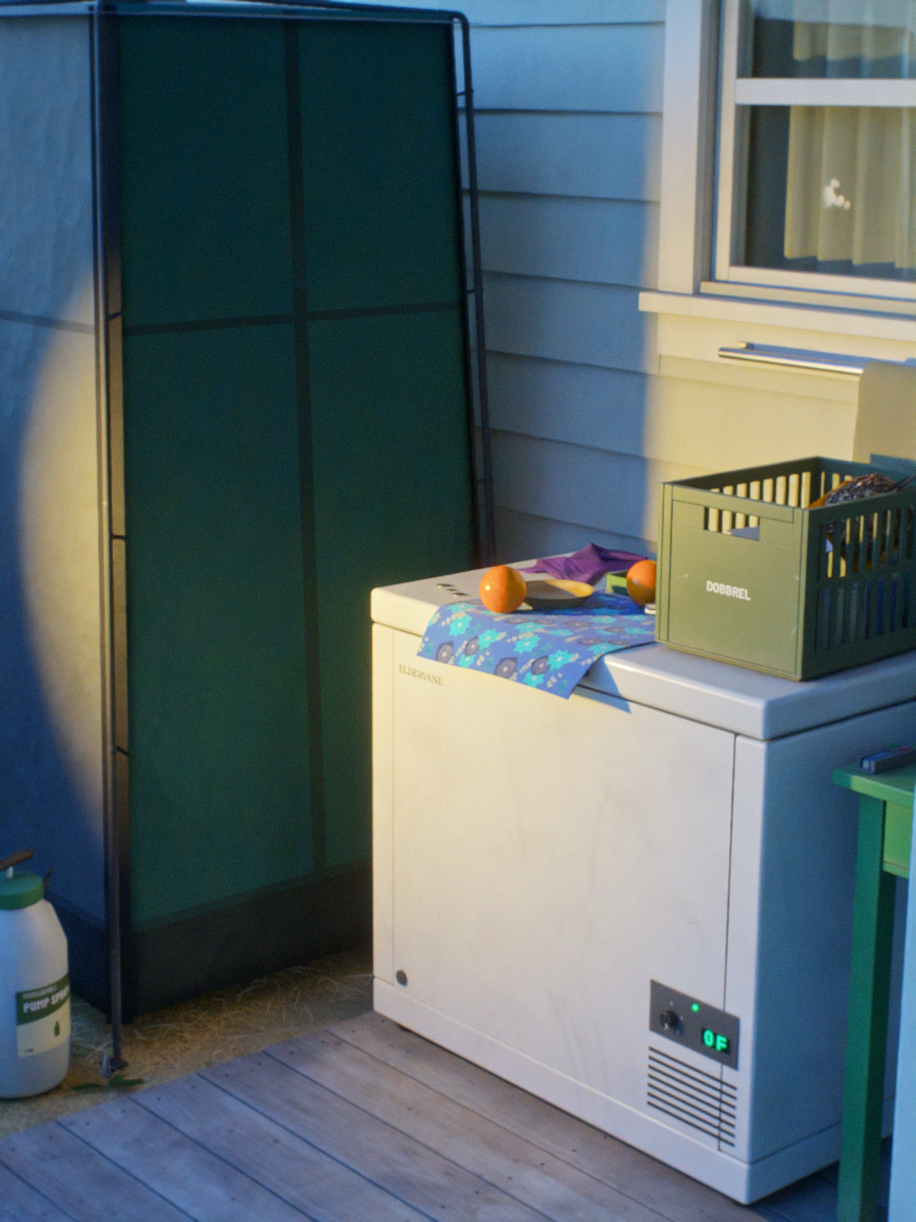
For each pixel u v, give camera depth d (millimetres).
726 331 3968
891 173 3841
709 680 3246
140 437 3747
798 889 3263
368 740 4188
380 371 4076
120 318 3674
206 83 3732
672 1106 3420
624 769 3390
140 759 3844
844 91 3737
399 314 4087
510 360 4457
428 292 4125
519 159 4337
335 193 3948
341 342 4006
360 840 4211
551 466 4405
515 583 3593
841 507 3209
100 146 3594
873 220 3870
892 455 3612
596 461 4304
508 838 3636
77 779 3915
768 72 3998
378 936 3968
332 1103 3719
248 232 3834
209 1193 3415
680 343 4061
